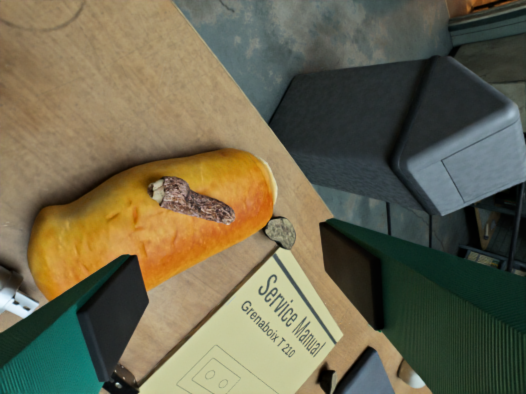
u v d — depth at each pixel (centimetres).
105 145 20.2
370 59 154.1
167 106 22.2
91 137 19.6
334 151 90.9
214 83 23.9
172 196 16.6
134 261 7.6
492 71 166.0
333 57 138.4
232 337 29.5
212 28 102.8
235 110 25.5
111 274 6.5
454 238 277.5
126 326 6.2
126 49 19.6
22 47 16.3
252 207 21.5
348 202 165.0
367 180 95.7
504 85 155.5
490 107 61.2
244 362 31.2
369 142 82.5
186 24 21.6
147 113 21.4
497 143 64.9
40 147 17.9
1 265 17.7
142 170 18.7
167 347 26.1
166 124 22.4
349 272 6.3
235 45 109.2
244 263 29.3
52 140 18.2
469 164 70.8
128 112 20.7
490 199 267.6
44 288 15.6
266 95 121.5
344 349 43.8
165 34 20.9
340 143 90.3
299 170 31.1
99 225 16.0
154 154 22.4
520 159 69.7
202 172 19.6
